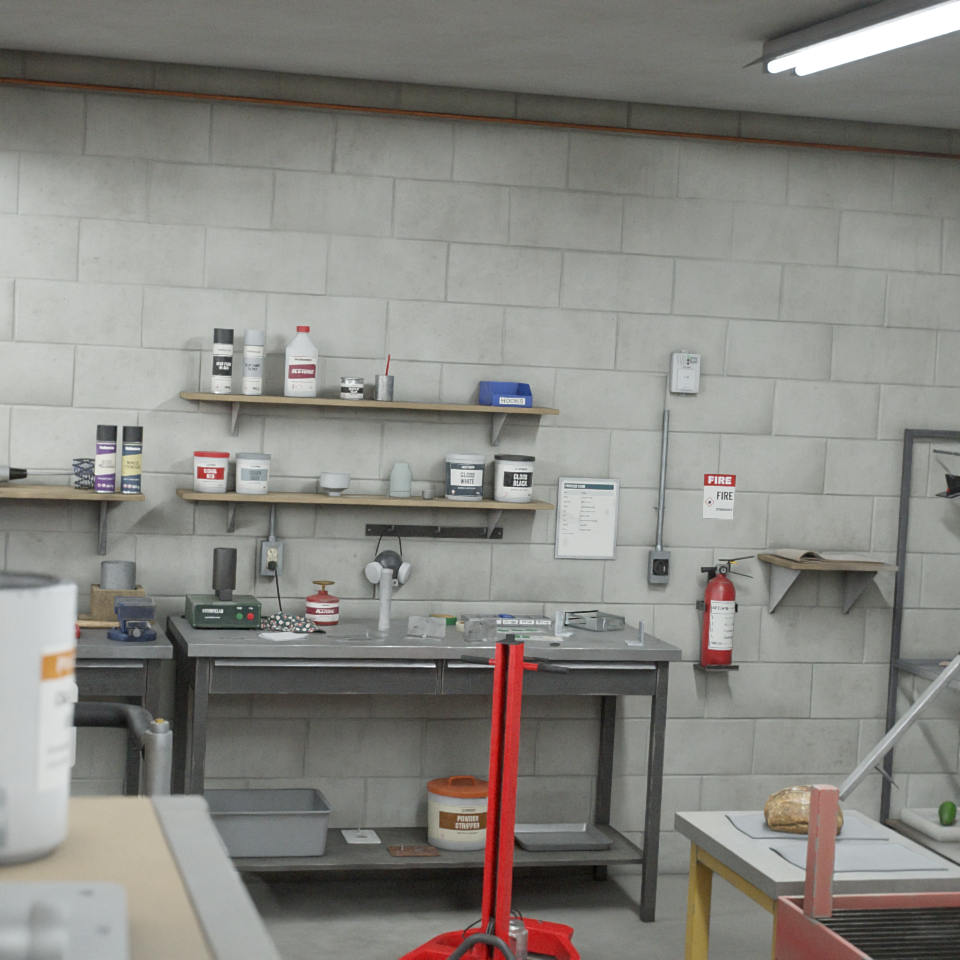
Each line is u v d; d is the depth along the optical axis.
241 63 6.341
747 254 6.966
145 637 5.961
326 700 6.701
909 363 7.153
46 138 6.337
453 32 5.500
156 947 1.069
